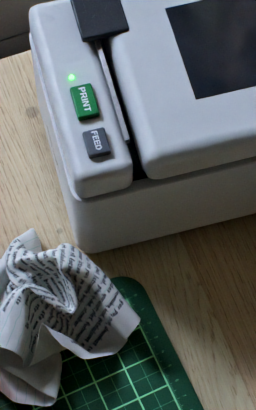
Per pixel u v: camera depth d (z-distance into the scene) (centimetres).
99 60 72.3
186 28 72.2
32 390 73.7
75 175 68.5
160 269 80.6
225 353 77.8
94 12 72.5
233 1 73.3
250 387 76.7
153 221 77.3
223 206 78.4
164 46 71.6
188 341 78.2
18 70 88.1
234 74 70.7
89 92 70.3
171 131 68.8
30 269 76.4
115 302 74.6
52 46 72.5
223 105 69.7
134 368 77.0
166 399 76.0
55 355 76.1
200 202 76.4
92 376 76.6
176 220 78.4
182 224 79.5
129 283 79.8
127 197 71.8
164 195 73.3
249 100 69.9
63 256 74.3
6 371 73.7
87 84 70.6
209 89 70.1
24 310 73.2
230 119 69.2
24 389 73.5
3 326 72.0
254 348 78.0
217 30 72.2
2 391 74.4
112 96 70.6
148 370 76.9
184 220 78.8
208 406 76.1
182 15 72.7
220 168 72.1
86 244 78.3
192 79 70.5
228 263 80.9
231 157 70.4
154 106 69.6
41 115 85.0
